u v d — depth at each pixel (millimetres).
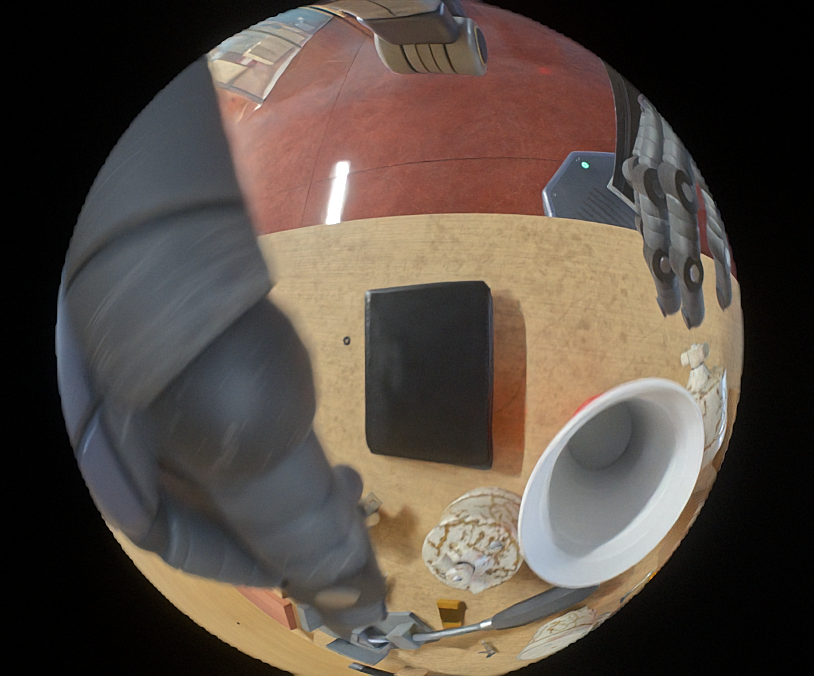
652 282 148
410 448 209
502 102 1049
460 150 1148
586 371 171
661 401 80
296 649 251
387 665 221
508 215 196
